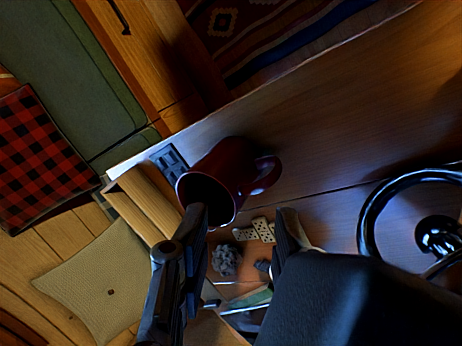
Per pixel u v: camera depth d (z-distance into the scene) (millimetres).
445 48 231
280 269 163
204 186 371
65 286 1037
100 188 1097
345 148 312
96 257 1064
